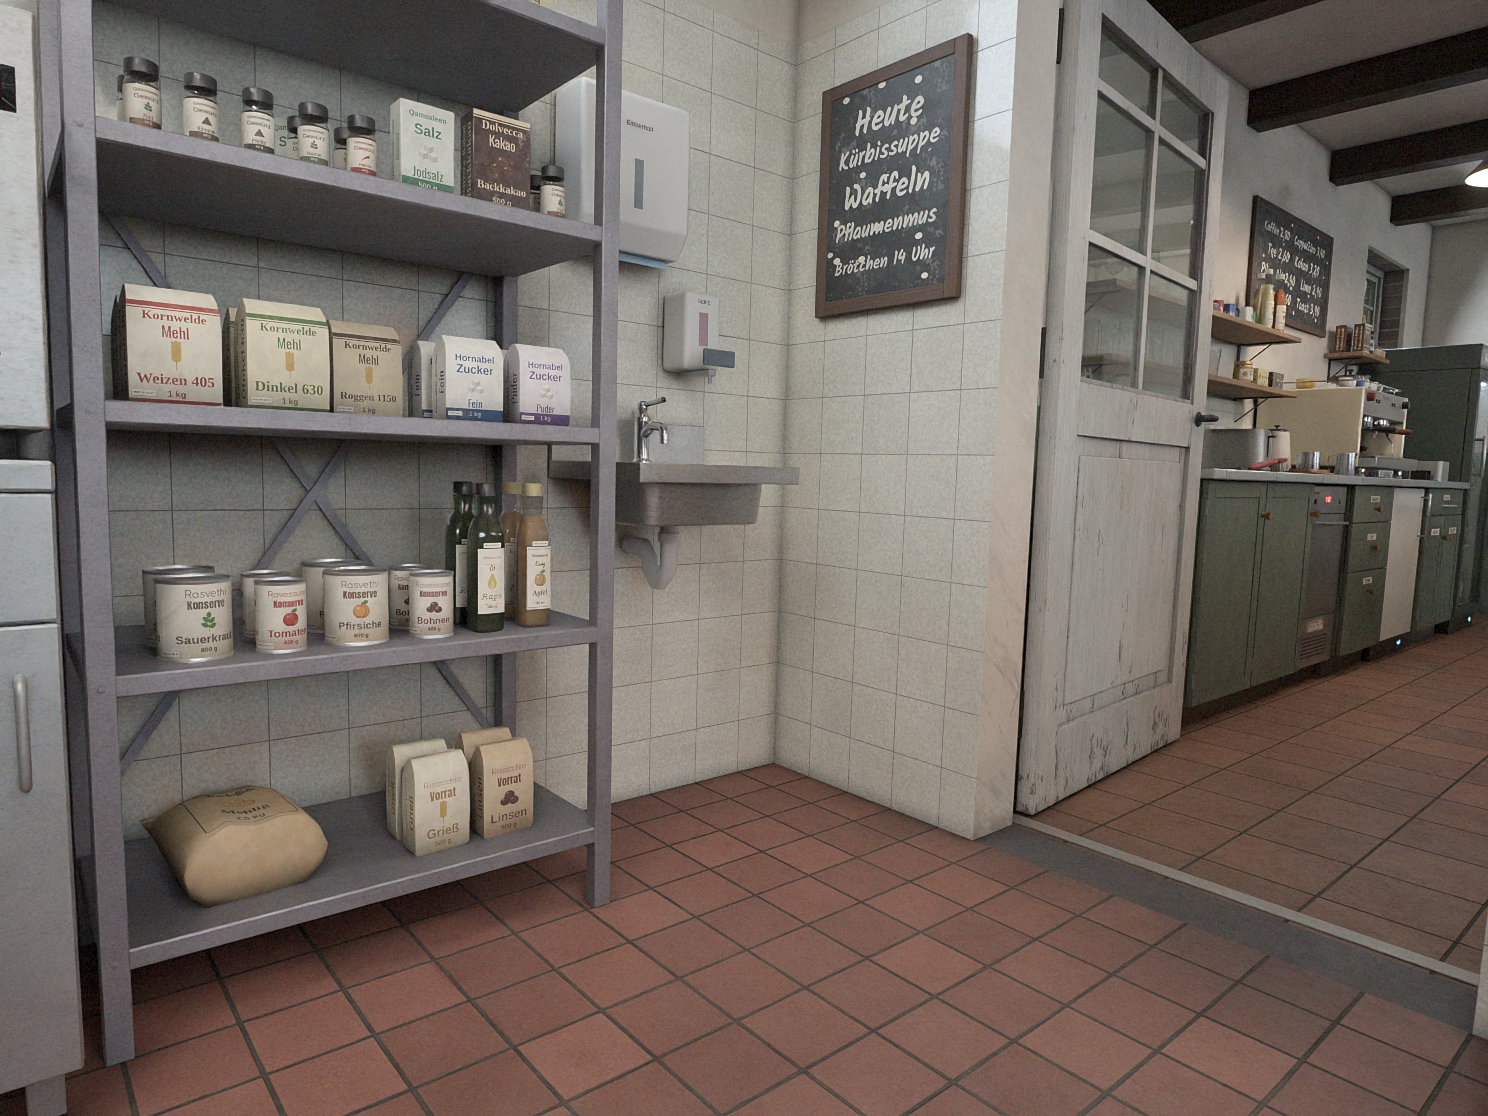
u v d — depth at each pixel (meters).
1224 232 4.255
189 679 1.276
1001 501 2.079
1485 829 2.279
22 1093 1.191
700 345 2.222
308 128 1.351
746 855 2.016
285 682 1.776
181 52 1.566
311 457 1.768
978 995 1.495
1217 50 3.904
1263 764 2.770
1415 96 4.284
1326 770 2.726
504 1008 1.421
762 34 2.382
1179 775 2.646
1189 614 2.956
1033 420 2.132
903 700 2.275
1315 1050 1.367
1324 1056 1.353
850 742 2.421
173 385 1.270
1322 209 5.025
